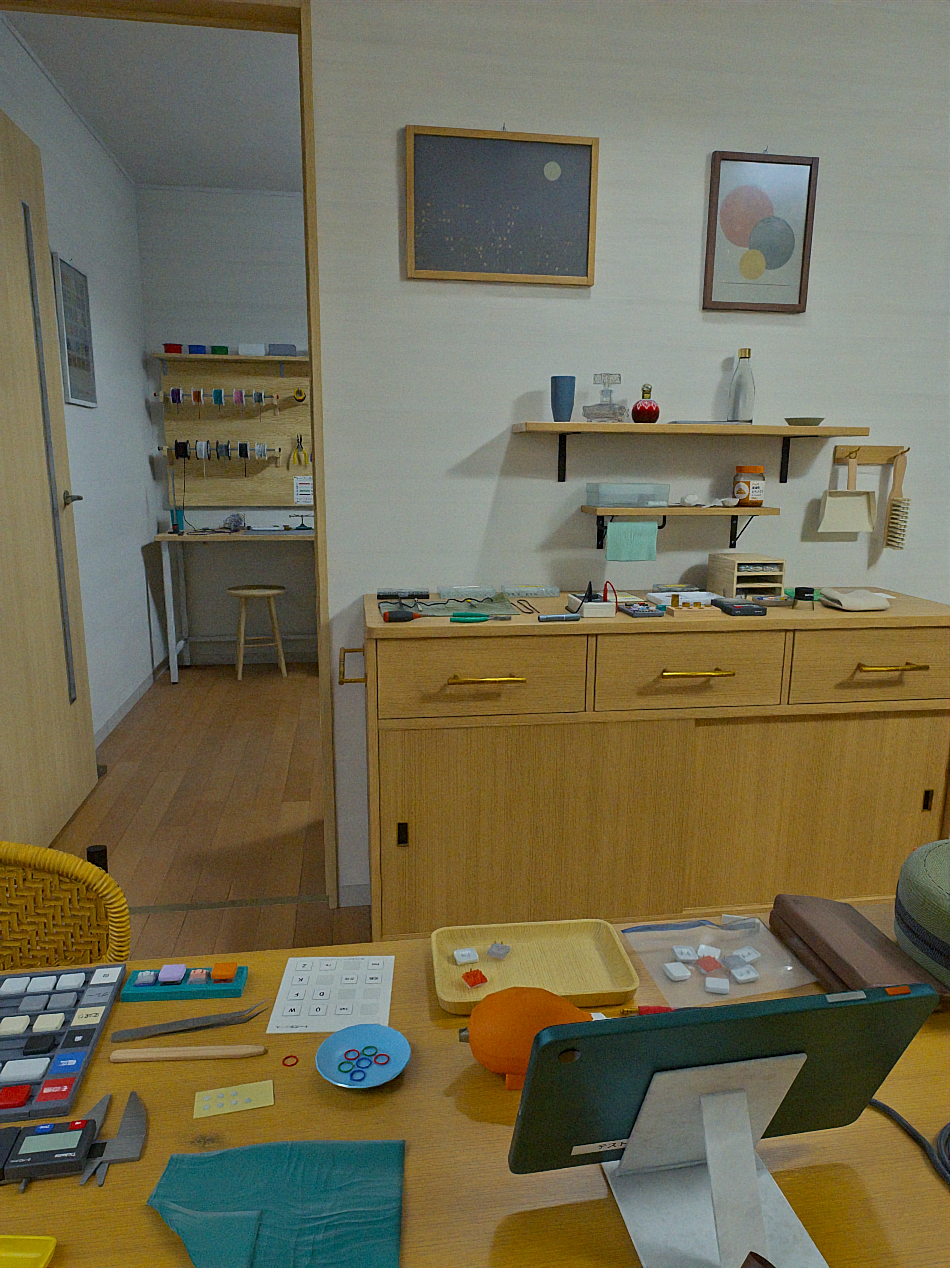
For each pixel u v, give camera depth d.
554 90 1.852
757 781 1.846
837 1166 0.487
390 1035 0.580
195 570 4.585
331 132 1.804
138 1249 0.432
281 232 4.304
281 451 4.496
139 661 4.041
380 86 1.800
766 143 1.943
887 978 0.613
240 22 1.788
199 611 4.633
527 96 1.847
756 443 2.087
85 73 2.968
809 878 1.918
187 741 3.427
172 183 4.154
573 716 1.725
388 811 1.711
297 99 3.167
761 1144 0.502
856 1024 0.420
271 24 1.798
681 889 1.851
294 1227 0.443
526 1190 0.469
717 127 1.920
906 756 1.890
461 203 1.862
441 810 1.728
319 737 3.491
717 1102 0.429
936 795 1.923
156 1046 0.581
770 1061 0.423
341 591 2.009
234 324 4.360
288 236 4.313
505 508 2.027
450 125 1.836
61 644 2.623
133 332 4.078
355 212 1.843
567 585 2.090
